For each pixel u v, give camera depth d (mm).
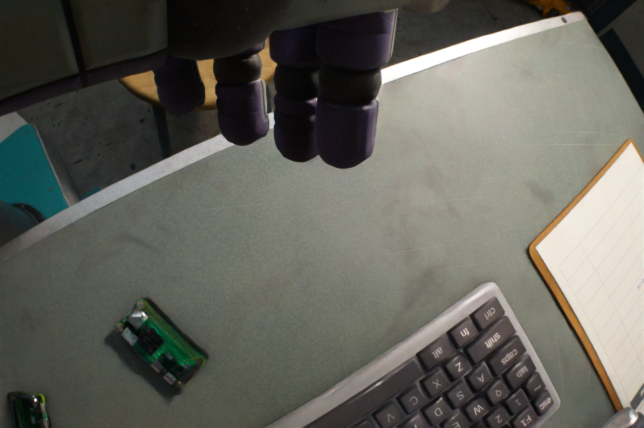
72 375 269
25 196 757
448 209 350
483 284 335
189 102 109
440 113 368
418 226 342
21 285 274
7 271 273
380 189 343
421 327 323
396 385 293
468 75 383
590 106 411
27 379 260
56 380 266
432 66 377
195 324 296
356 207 336
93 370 274
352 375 303
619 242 377
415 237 340
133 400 276
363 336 317
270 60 621
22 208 745
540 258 355
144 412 275
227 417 286
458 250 345
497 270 348
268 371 299
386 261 332
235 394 291
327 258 324
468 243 348
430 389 296
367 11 53
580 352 349
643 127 427
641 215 391
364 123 91
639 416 315
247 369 296
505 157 372
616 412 343
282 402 296
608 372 346
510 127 380
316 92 102
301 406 294
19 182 759
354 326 317
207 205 315
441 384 298
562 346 346
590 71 424
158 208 307
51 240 286
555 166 382
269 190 326
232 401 289
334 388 295
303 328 310
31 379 261
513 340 316
